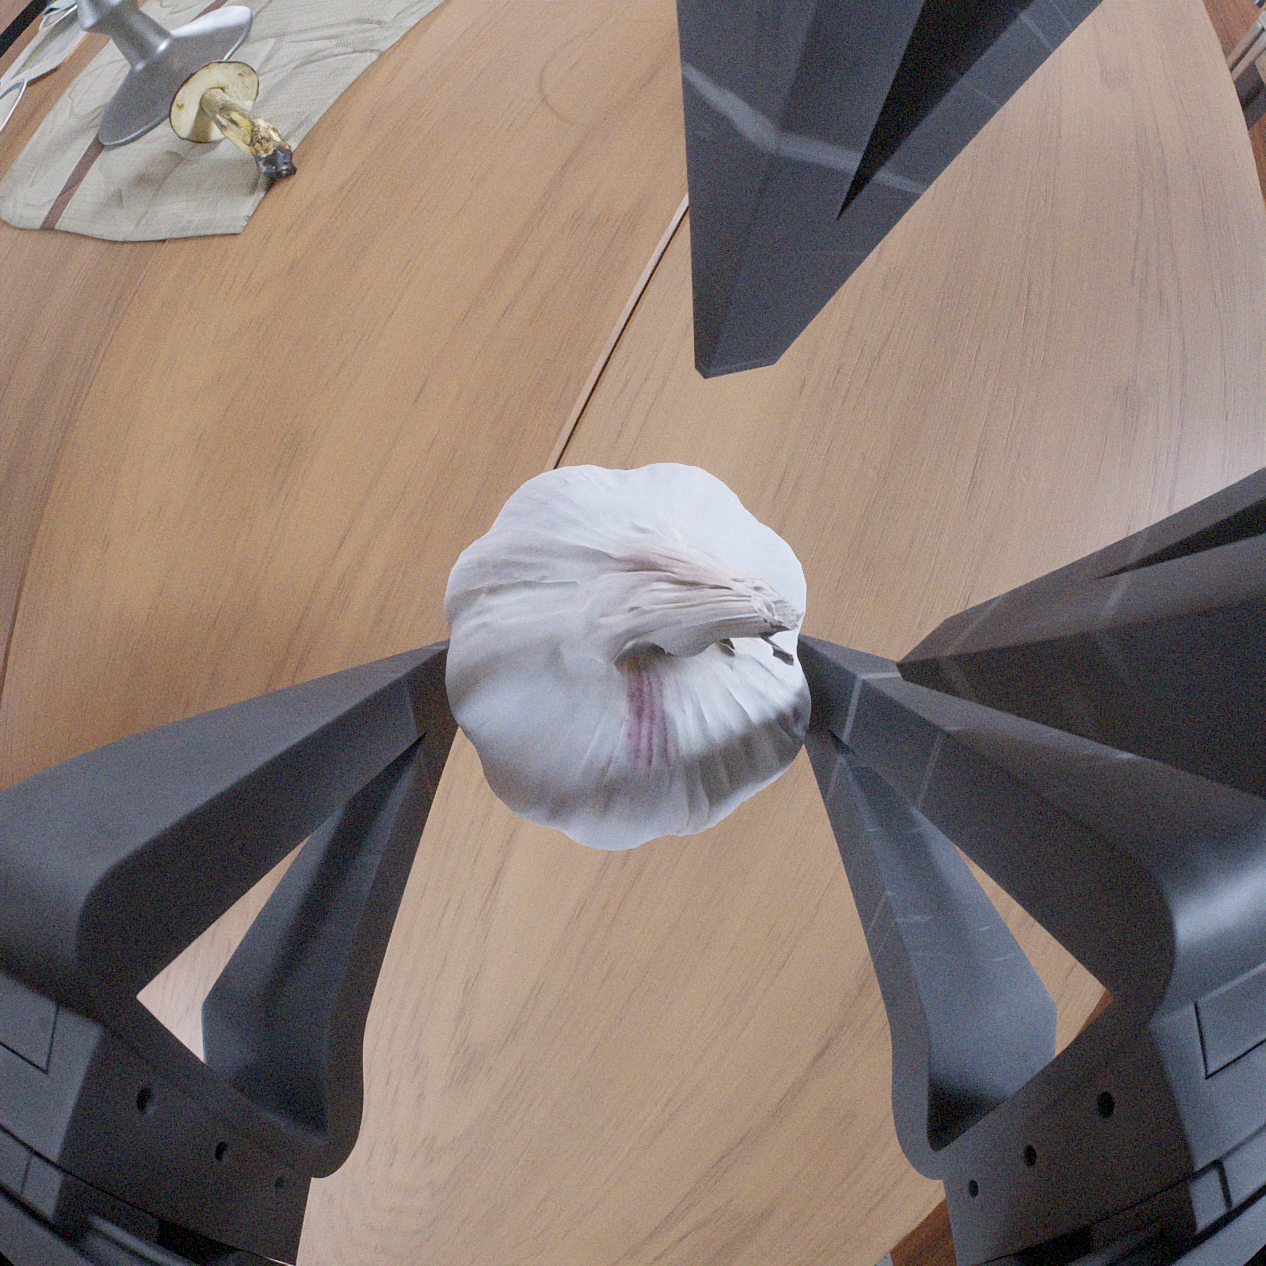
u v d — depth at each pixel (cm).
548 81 15.9
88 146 18.1
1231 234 13.5
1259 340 13.4
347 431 16.0
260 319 16.5
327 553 15.9
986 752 5.0
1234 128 13.3
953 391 14.6
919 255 14.7
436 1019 15.3
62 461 17.2
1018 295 14.4
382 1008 15.4
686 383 15.2
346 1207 15.4
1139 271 14.0
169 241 17.2
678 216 15.5
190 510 16.4
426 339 15.9
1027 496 14.3
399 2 16.6
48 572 17.1
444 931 15.3
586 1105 14.8
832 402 14.9
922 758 6.0
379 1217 15.3
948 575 14.5
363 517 15.8
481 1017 15.2
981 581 14.4
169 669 16.3
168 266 17.1
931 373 14.6
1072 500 14.2
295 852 15.8
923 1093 5.4
